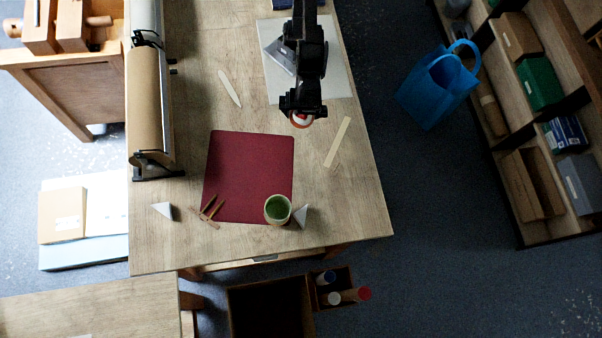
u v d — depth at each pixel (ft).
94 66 5.201
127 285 3.583
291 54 4.428
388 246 6.920
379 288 6.634
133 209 3.846
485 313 6.657
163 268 3.671
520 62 6.731
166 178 3.996
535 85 6.245
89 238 6.166
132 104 3.670
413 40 8.716
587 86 5.156
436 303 6.637
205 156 4.128
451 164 7.656
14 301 3.433
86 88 5.630
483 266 6.961
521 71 6.520
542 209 6.965
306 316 5.522
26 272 6.152
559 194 6.579
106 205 6.216
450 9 8.363
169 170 3.888
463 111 8.149
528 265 7.053
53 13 4.816
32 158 6.843
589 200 5.528
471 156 7.769
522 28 6.630
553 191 6.681
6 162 6.768
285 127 4.351
